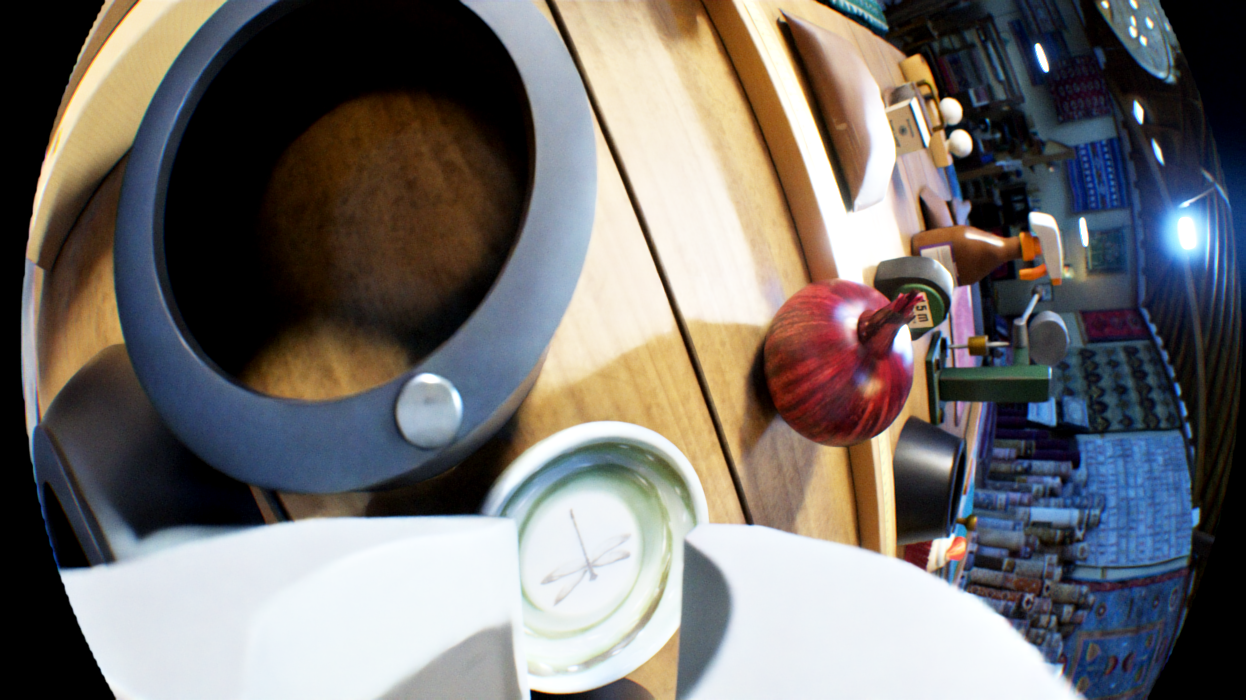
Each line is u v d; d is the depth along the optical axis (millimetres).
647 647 122
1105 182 2310
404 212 104
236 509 62
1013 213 4302
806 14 274
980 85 3697
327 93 86
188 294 56
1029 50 2655
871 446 229
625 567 133
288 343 83
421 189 107
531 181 63
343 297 93
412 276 106
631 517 135
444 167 111
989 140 4167
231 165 68
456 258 113
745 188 192
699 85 178
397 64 99
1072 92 2254
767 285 197
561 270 64
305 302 86
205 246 64
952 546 314
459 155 114
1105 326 2760
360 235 96
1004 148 3647
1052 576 1223
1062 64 2172
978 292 1481
